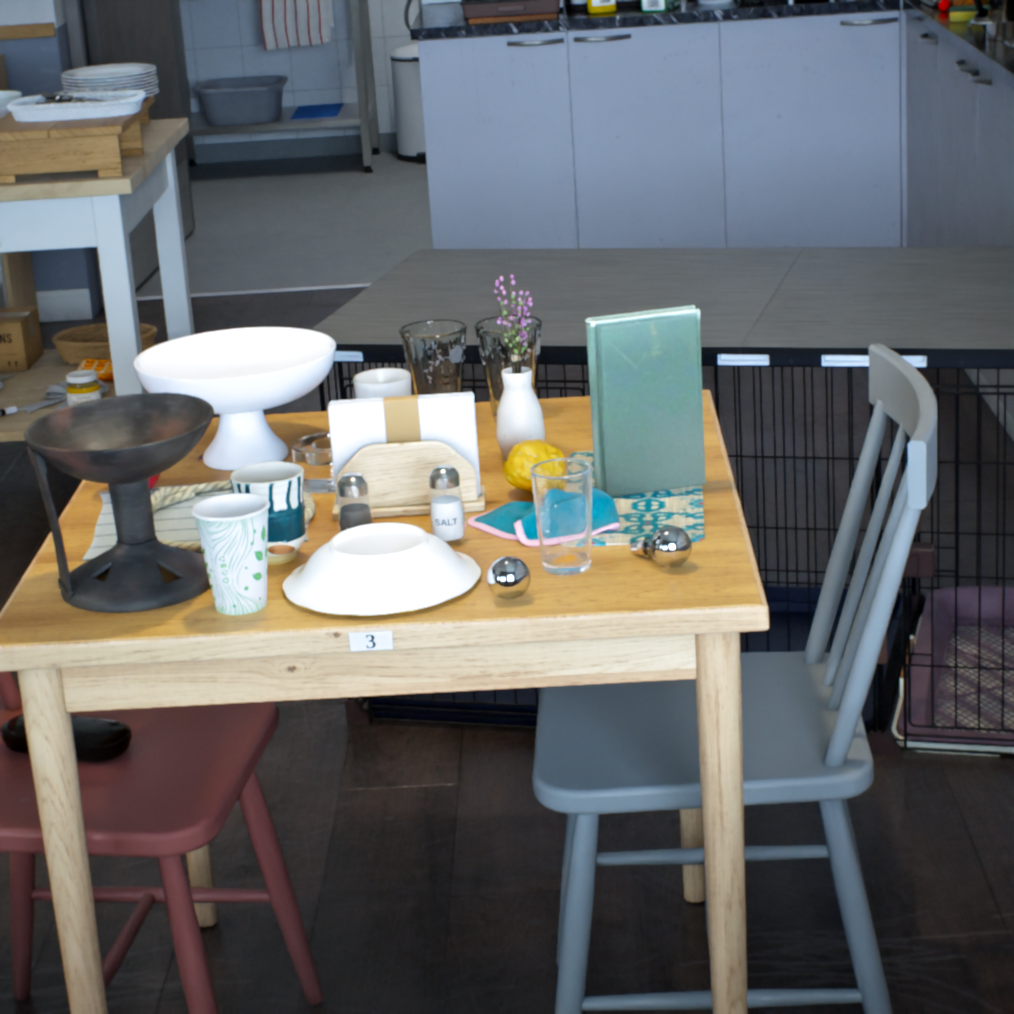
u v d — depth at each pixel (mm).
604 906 3170
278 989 3012
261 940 3140
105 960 2754
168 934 3173
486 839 3388
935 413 2442
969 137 5092
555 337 3519
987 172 4900
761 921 3101
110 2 6923
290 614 2285
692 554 2378
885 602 2439
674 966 3003
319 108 9150
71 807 2344
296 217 8143
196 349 2869
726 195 6076
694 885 3147
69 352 5318
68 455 2259
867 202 6077
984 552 4419
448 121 6022
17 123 4687
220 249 7686
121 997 3017
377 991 2990
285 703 3928
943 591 4074
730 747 2306
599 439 2544
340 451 2557
